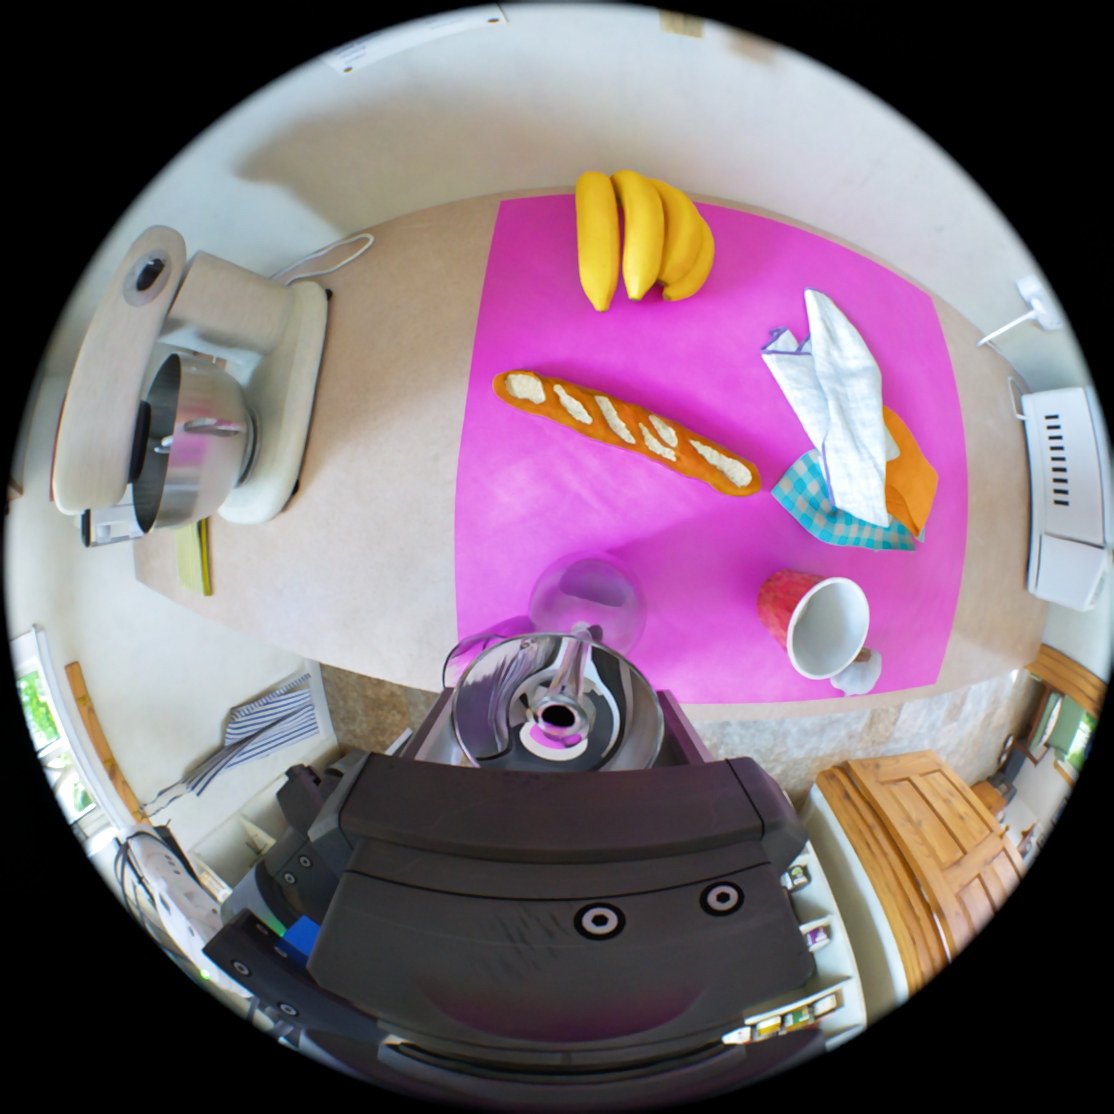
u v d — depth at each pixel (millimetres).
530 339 312
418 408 336
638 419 285
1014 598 241
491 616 352
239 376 327
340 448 354
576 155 218
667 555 323
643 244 214
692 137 158
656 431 285
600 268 240
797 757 1229
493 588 348
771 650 320
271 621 404
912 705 1114
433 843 51
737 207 252
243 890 70
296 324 306
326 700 1506
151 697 525
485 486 336
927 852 438
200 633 805
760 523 307
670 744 102
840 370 259
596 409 288
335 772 1397
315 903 87
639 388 306
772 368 277
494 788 67
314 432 356
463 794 64
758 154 152
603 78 86
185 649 725
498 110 136
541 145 201
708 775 69
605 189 198
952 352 222
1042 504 164
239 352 285
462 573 351
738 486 282
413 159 195
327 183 186
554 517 332
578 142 195
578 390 289
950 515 264
